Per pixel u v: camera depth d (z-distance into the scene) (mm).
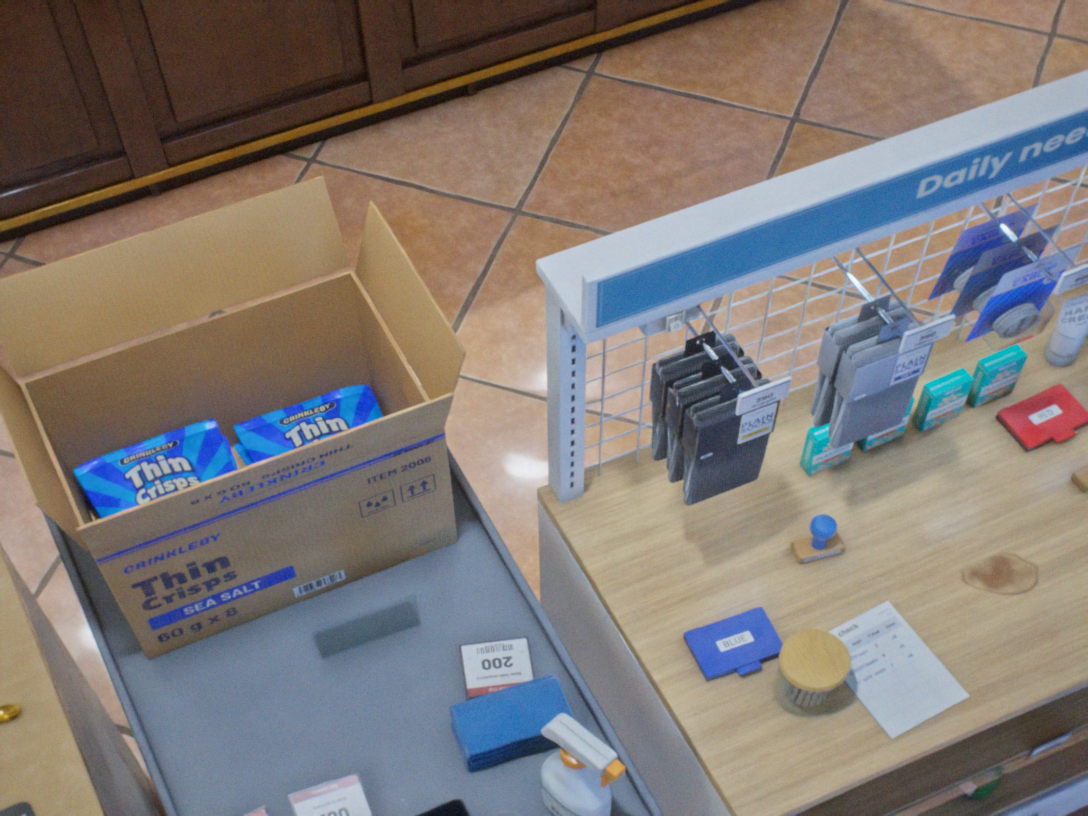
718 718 1877
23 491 3098
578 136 3595
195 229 1849
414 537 2009
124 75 3138
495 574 2041
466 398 3208
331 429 2071
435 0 3331
